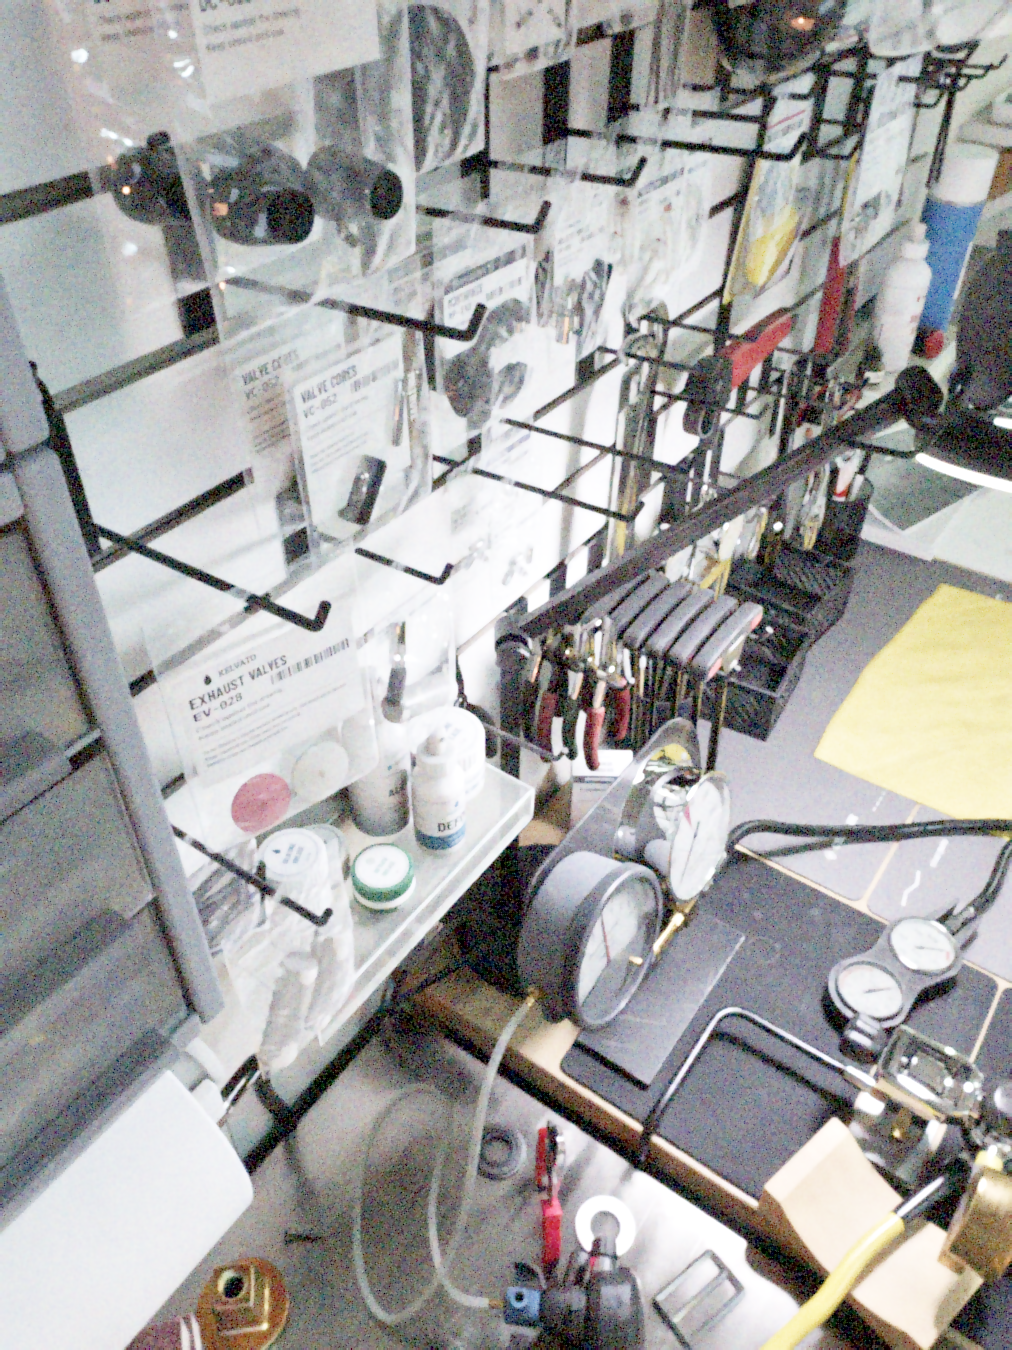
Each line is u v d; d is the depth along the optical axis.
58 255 0.405
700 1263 0.776
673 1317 0.748
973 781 1.110
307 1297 0.762
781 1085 0.858
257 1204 0.811
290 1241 0.791
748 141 0.851
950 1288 0.711
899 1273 0.733
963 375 0.581
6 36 0.358
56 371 0.423
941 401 0.627
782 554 1.432
